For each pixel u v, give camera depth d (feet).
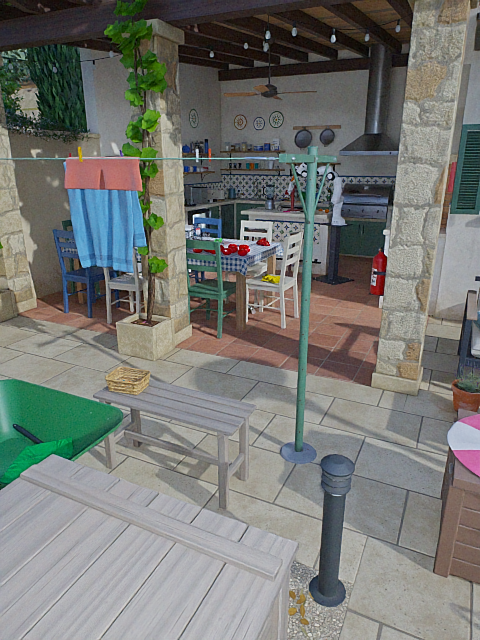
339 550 5.733
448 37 8.786
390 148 24.741
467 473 5.826
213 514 3.711
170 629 2.800
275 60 27.051
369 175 27.398
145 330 12.804
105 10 11.993
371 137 25.605
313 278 22.050
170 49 11.914
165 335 13.300
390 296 10.707
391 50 23.468
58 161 19.002
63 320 16.346
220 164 31.209
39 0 12.606
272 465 8.579
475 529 5.895
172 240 13.226
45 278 19.247
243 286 14.877
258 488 7.976
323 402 10.818
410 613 5.770
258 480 8.175
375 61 24.653
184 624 2.831
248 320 16.363
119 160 8.691
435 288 16.597
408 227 10.095
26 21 13.170
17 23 13.327
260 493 7.856
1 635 2.764
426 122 9.359
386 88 24.799
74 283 19.333
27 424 7.554
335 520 5.537
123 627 2.812
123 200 10.291
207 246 13.840
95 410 7.025
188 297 14.870
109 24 11.499
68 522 3.628
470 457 6.069
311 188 7.261
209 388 11.472
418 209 9.901
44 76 28.086
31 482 4.056
